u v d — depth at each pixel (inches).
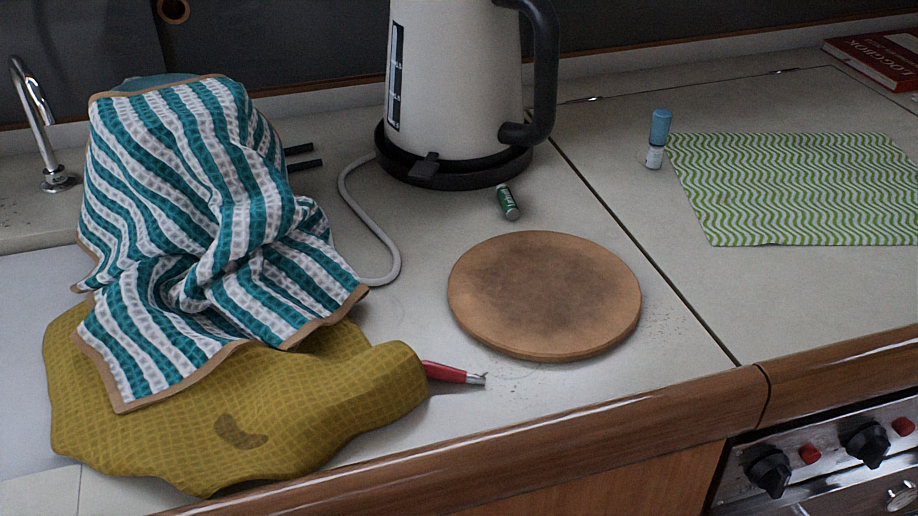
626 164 32.72
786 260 27.43
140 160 24.11
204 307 23.89
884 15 43.40
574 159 33.04
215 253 23.05
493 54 28.57
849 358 22.56
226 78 26.85
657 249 27.93
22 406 22.73
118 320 22.40
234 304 23.09
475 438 20.07
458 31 27.65
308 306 24.02
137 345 22.42
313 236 25.68
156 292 24.60
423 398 22.00
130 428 20.74
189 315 23.89
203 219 25.45
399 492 19.31
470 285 25.66
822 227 28.97
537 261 26.71
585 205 30.21
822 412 25.96
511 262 26.66
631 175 32.01
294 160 32.91
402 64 29.21
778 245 28.14
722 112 36.58
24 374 23.76
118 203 25.74
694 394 21.34
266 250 24.56
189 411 21.47
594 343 23.47
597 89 38.55
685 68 40.61
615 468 21.85
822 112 36.61
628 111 36.64
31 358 24.31
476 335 23.89
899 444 28.52
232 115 25.03
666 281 26.85
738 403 21.70
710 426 21.97
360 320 24.84
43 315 25.92
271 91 35.02
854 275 26.76
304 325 22.77
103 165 25.05
